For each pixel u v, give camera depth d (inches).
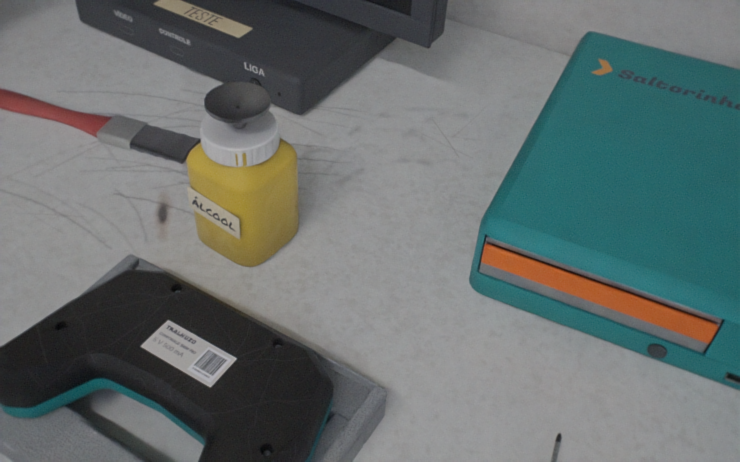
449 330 18.10
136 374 14.87
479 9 27.73
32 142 22.34
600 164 18.86
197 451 15.59
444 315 18.41
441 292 18.93
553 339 18.04
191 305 16.05
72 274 18.81
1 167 21.50
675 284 16.18
